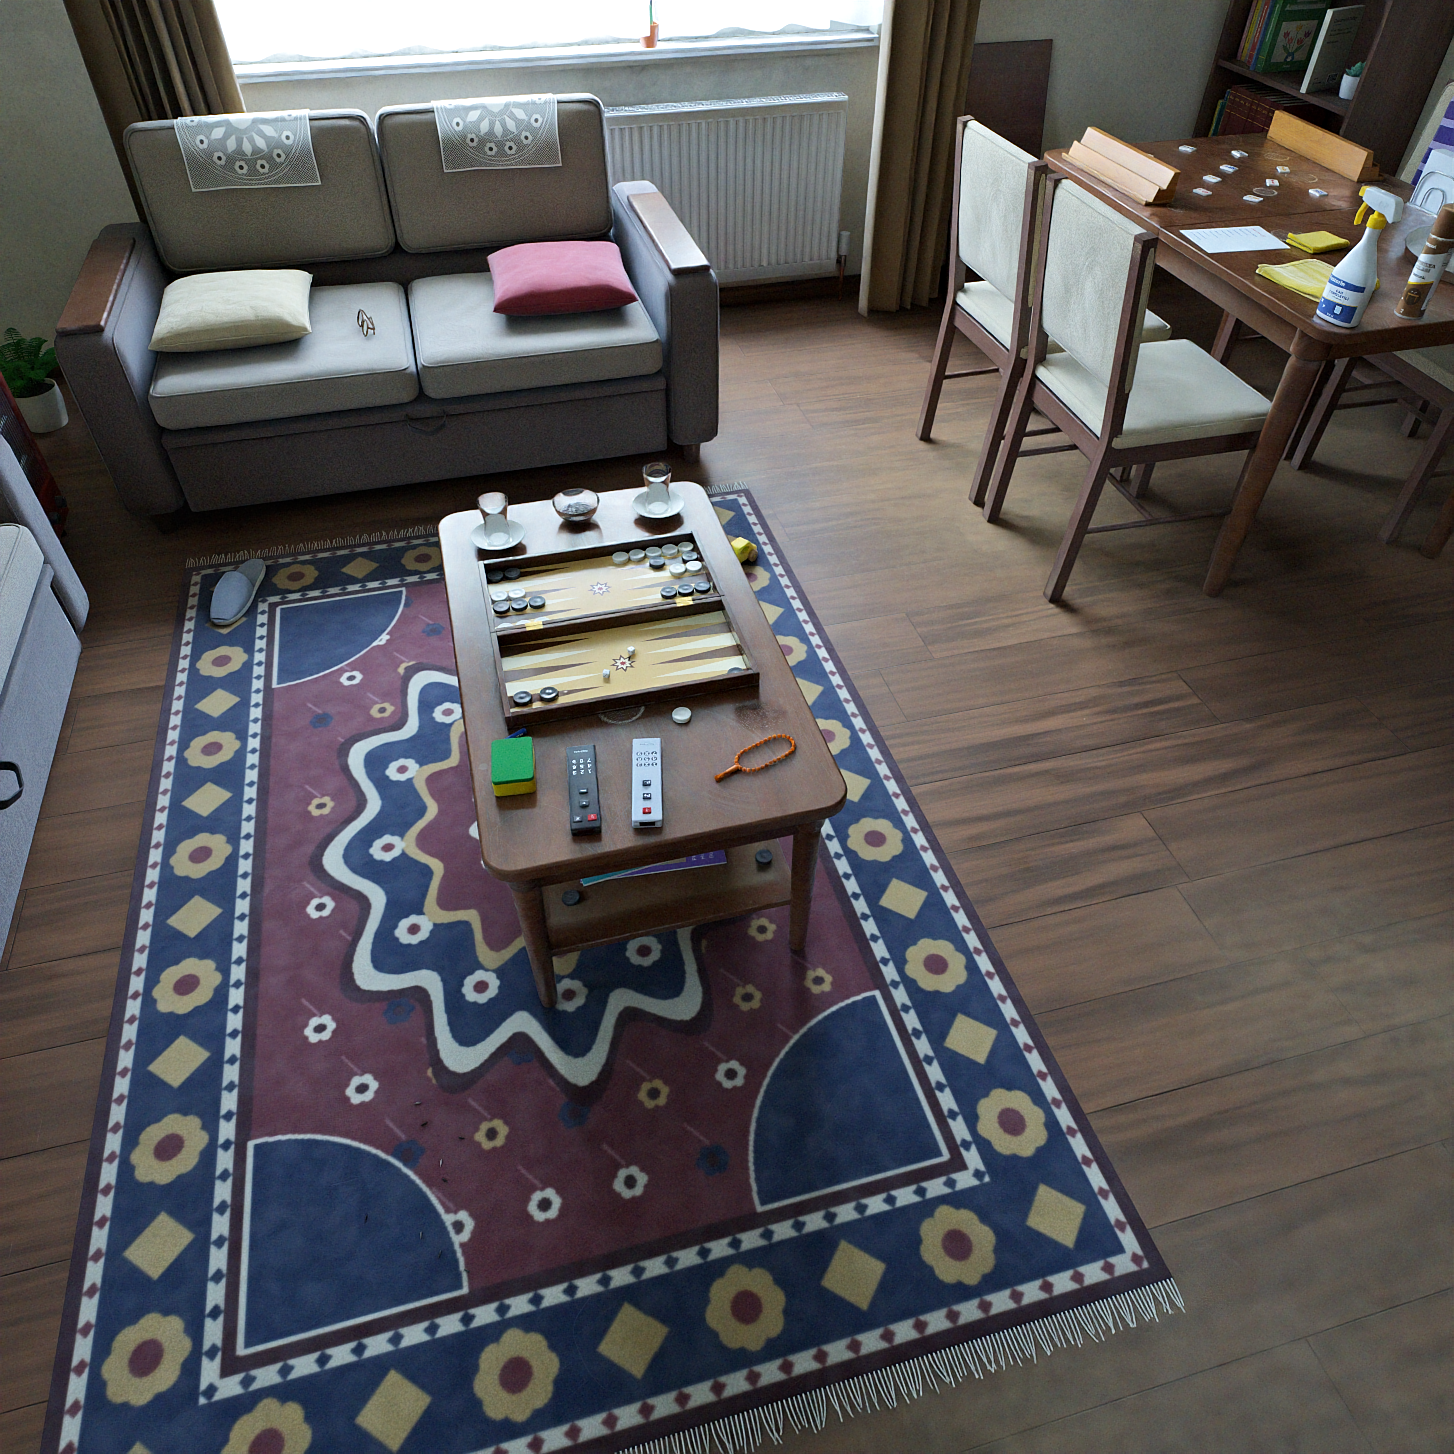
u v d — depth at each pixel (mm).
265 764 2324
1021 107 3844
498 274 2965
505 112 3041
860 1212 1639
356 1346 1503
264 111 3306
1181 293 4231
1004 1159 1700
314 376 2733
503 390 2880
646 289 3064
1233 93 3913
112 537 2966
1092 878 2119
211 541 2954
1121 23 3799
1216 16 3869
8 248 3375
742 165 3693
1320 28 3710
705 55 3495
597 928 1839
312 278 3202
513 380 2858
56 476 3197
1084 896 2087
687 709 1785
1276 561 2907
